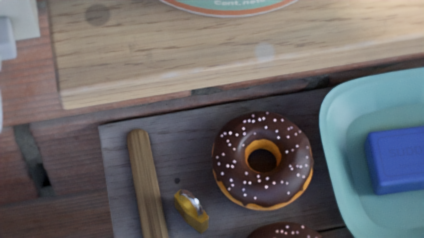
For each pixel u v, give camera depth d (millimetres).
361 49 514
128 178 978
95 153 1088
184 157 988
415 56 1010
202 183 977
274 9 514
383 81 997
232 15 511
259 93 1020
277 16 516
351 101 997
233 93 1016
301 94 1020
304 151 952
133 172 973
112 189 973
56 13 514
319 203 971
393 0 521
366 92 998
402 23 516
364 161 986
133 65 502
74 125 1005
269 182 934
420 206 967
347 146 992
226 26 513
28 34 759
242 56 506
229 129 961
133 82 500
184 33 511
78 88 497
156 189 965
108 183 975
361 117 1006
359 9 519
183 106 1013
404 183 945
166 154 989
